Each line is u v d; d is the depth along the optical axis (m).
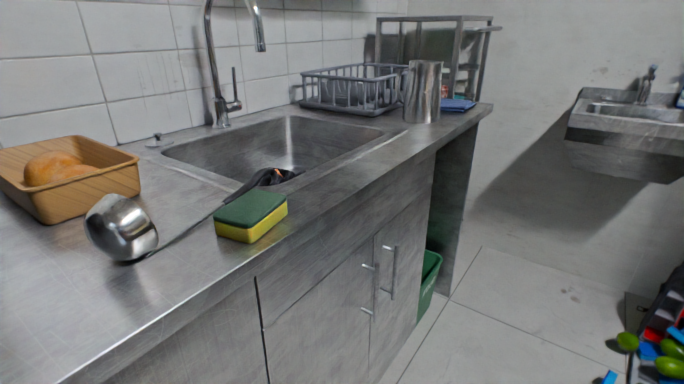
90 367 0.306
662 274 1.586
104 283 0.397
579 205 1.681
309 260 0.616
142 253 0.421
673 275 1.311
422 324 1.519
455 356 1.372
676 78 1.340
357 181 0.648
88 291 0.385
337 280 0.718
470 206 2.008
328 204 0.565
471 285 1.743
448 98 1.405
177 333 0.423
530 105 1.654
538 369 1.319
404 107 1.040
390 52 1.794
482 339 1.445
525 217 1.849
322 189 0.618
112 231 0.389
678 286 1.352
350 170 0.697
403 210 0.919
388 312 1.021
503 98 1.710
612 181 1.571
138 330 0.335
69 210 0.520
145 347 0.345
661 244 1.549
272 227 0.503
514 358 1.362
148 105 0.890
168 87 0.920
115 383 0.373
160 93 0.907
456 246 1.539
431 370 1.318
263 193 0.531
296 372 0.676
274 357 0.602
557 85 1.565
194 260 0.434
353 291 0.793
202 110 1.016
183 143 0.868
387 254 0.904
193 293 0.380
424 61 1.038
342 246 0.700
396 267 0.859
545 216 1.789
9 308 0.364
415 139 0.881
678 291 1.336
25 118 0.706
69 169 0.558
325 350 0.753
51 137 0.747
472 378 1.287
